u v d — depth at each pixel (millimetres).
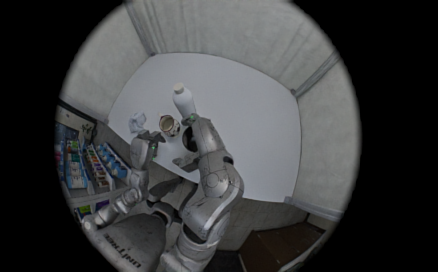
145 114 400
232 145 365
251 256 437
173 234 834
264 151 359
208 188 86
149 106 410
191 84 437
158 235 161
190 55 516
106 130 1209
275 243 413
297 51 175
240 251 668
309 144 293
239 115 396
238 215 931
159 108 406
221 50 453
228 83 440
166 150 360
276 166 342
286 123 392
